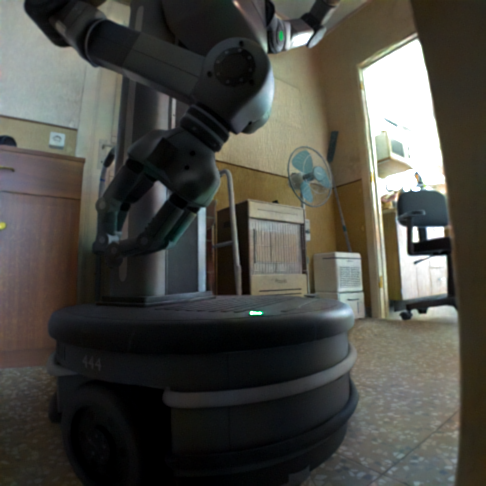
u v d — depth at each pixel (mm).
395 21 2122
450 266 1932
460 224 97
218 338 350
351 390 533
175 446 341
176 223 380
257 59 322
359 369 977
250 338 359
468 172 95
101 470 373
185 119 342
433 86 105
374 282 2190
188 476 336
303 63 2584
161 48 425
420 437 516
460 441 89
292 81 2461
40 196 1053
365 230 2294
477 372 88
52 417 425
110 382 390
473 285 92
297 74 2513
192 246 718
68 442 391
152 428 361
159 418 380
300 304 540
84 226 1429
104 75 1623
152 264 596
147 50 428
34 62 1358
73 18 438
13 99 1292
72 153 1433
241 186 2015
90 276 1473
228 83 324
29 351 1006
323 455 413
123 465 357
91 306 580
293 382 376
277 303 588
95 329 370
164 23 676
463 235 96
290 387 368
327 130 2649
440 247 1762
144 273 586
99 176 1555
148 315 428
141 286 581
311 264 2315
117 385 385
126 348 350
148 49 428
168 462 330
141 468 333
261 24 718
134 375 357
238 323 367
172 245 394
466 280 94
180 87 419
